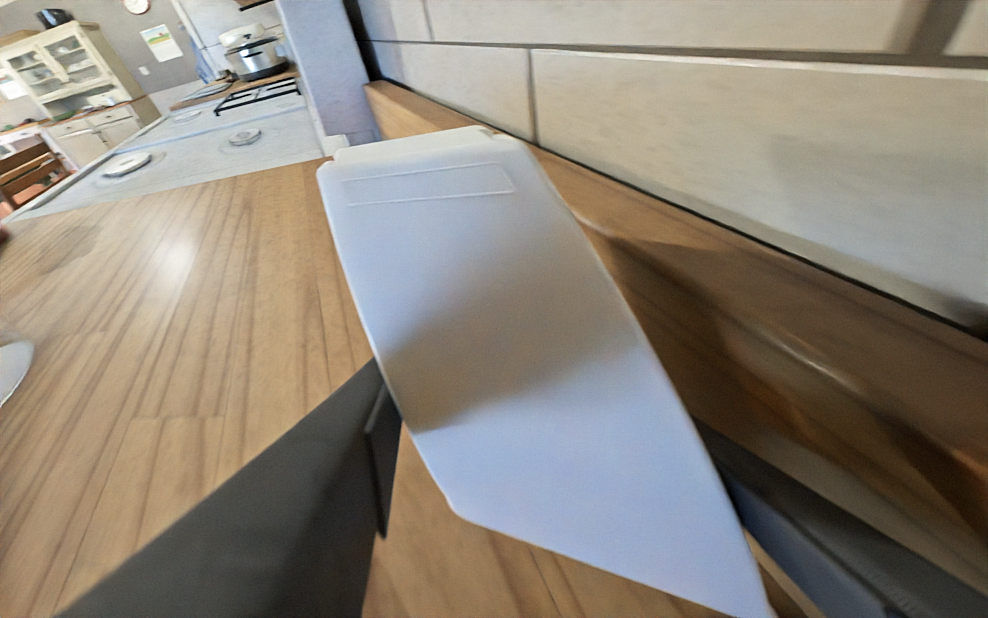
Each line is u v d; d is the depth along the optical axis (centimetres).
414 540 7.2
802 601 5.3
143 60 299.4
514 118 11.4
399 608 6.5
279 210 22.8
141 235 25.3
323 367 11.4
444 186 5.1
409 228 5.1
